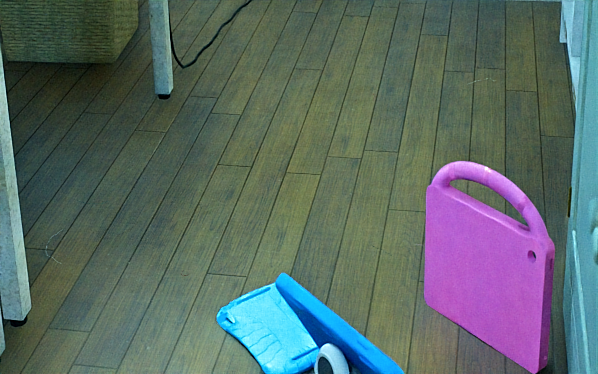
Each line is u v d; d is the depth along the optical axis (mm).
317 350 1750
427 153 2379
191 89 2718
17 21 2866
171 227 2138
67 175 2340
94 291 1952
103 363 1770
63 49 2879
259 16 3158
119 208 2209
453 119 2524
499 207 2168
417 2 3222
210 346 1801
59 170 2361
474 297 1782
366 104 2610
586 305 1524
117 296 1936
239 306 1864
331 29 3050
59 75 2821
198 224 2145
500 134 2449
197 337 1824
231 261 2025
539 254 1643
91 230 2137
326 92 2677
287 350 1756
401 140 2438
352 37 2992
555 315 1848
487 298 1757
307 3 3243
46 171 2359
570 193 1778
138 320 1871
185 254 2051
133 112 2609
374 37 2988
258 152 2407
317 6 3218
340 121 2532
